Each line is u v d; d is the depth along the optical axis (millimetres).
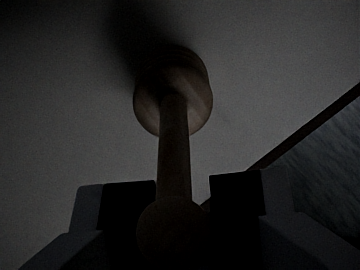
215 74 230
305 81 231
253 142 237
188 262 127
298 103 233
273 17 225
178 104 194
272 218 138
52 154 237
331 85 232
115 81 230
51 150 237
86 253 138
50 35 226
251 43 228
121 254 145
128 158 238
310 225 135
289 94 232
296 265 133
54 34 226
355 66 230
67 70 229
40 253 137
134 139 236
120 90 231
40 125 234
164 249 125
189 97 205
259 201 143
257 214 140
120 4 223
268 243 140
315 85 232
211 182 151
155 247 126
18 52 227
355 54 229
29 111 233
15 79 230
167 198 130
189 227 126
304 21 226
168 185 143
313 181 1044
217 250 144
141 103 206
